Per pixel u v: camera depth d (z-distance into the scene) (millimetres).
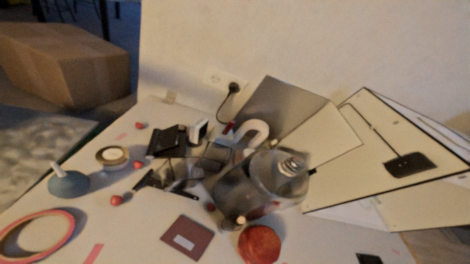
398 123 391
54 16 2176
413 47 485
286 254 411
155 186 397
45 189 324
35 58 945
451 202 517
